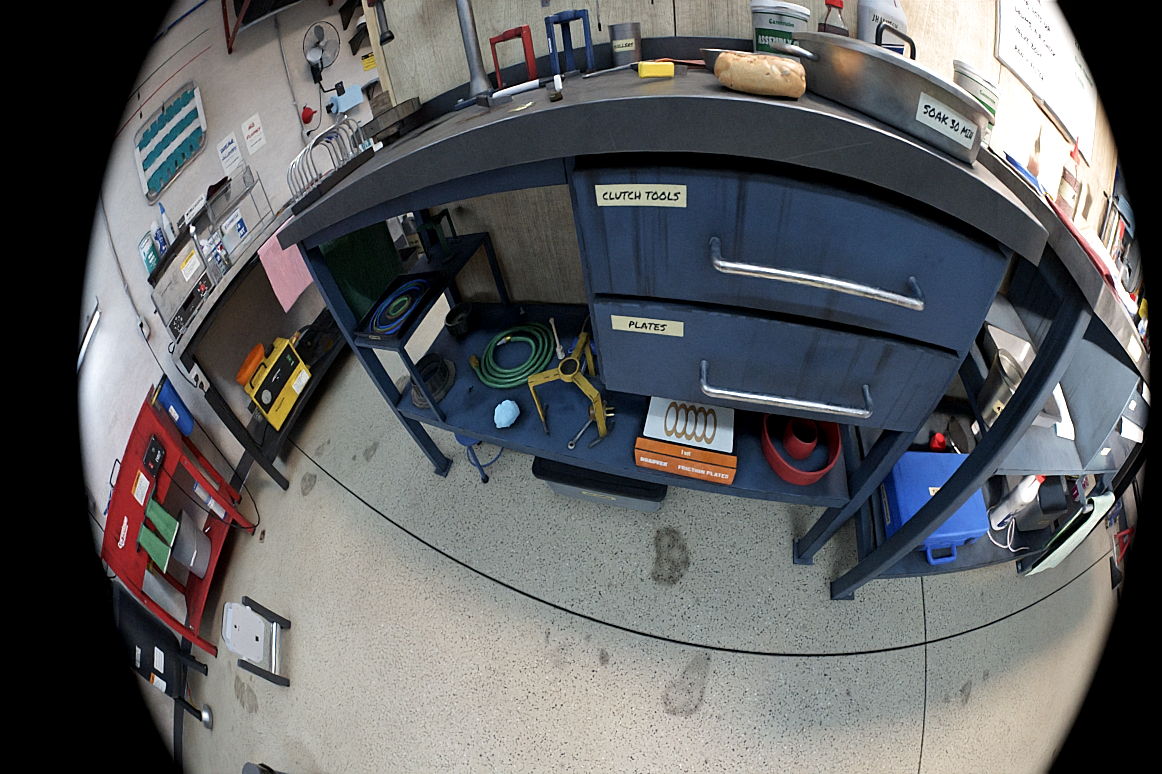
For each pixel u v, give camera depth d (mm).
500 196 830
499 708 633
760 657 645
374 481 1087
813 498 555
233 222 866
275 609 714
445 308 1737
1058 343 107
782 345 342
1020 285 363
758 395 350
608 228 314
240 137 780
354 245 697
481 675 686
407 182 308
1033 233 109
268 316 1319
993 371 257
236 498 1010
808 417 400
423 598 815
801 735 498
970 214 153
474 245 846
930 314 243
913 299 212
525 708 635
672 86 246
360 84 1618
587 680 675
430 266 825
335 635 708
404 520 980
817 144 193
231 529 919
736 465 565
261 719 392
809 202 236
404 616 778
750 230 273
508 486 1032
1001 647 328
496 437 738
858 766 388
